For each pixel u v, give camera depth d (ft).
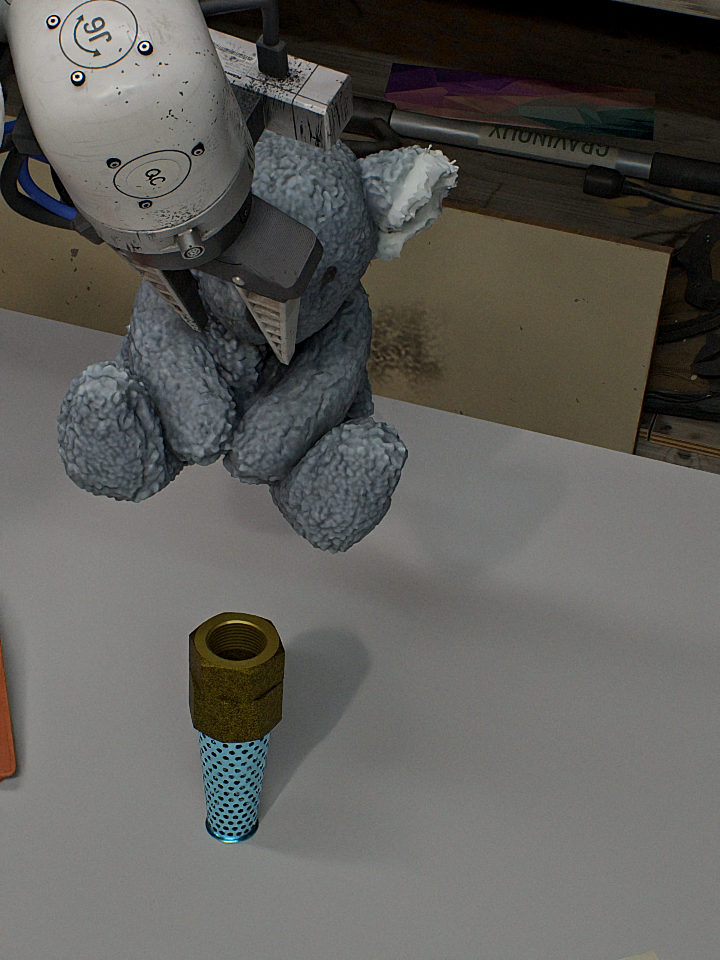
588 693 4.439
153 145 2.759
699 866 4.081
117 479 3.630
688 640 4.585
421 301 7.194
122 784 4.168
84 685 4.378
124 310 7.511
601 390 7.126
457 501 4.917
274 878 4.001
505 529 4.846
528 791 4.211
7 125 2.920
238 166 2.950
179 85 2.727
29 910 3.910
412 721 4.347
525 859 4.071
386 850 4.070
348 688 4.412
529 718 4.372
